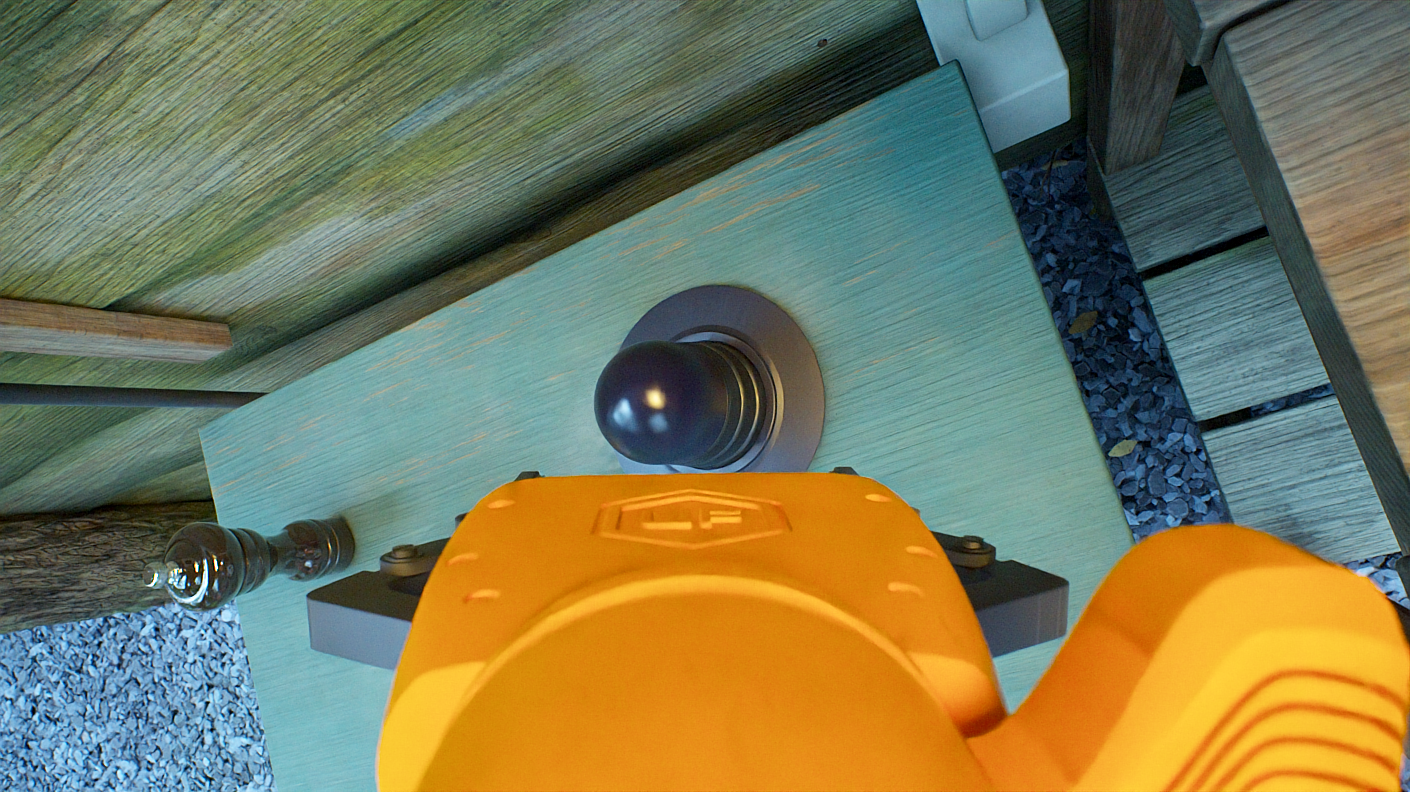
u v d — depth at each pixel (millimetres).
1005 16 494
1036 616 192
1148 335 1012
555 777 72
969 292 496
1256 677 86
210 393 839
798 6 547
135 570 1243
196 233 584
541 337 613
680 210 570
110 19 400
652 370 456
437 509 648
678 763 71
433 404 651
